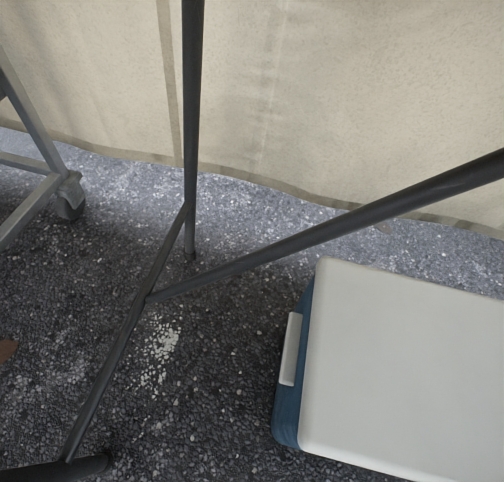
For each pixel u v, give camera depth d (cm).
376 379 38.5
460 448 35.2
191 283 35.8
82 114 68.4
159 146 72.1
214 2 46.8
